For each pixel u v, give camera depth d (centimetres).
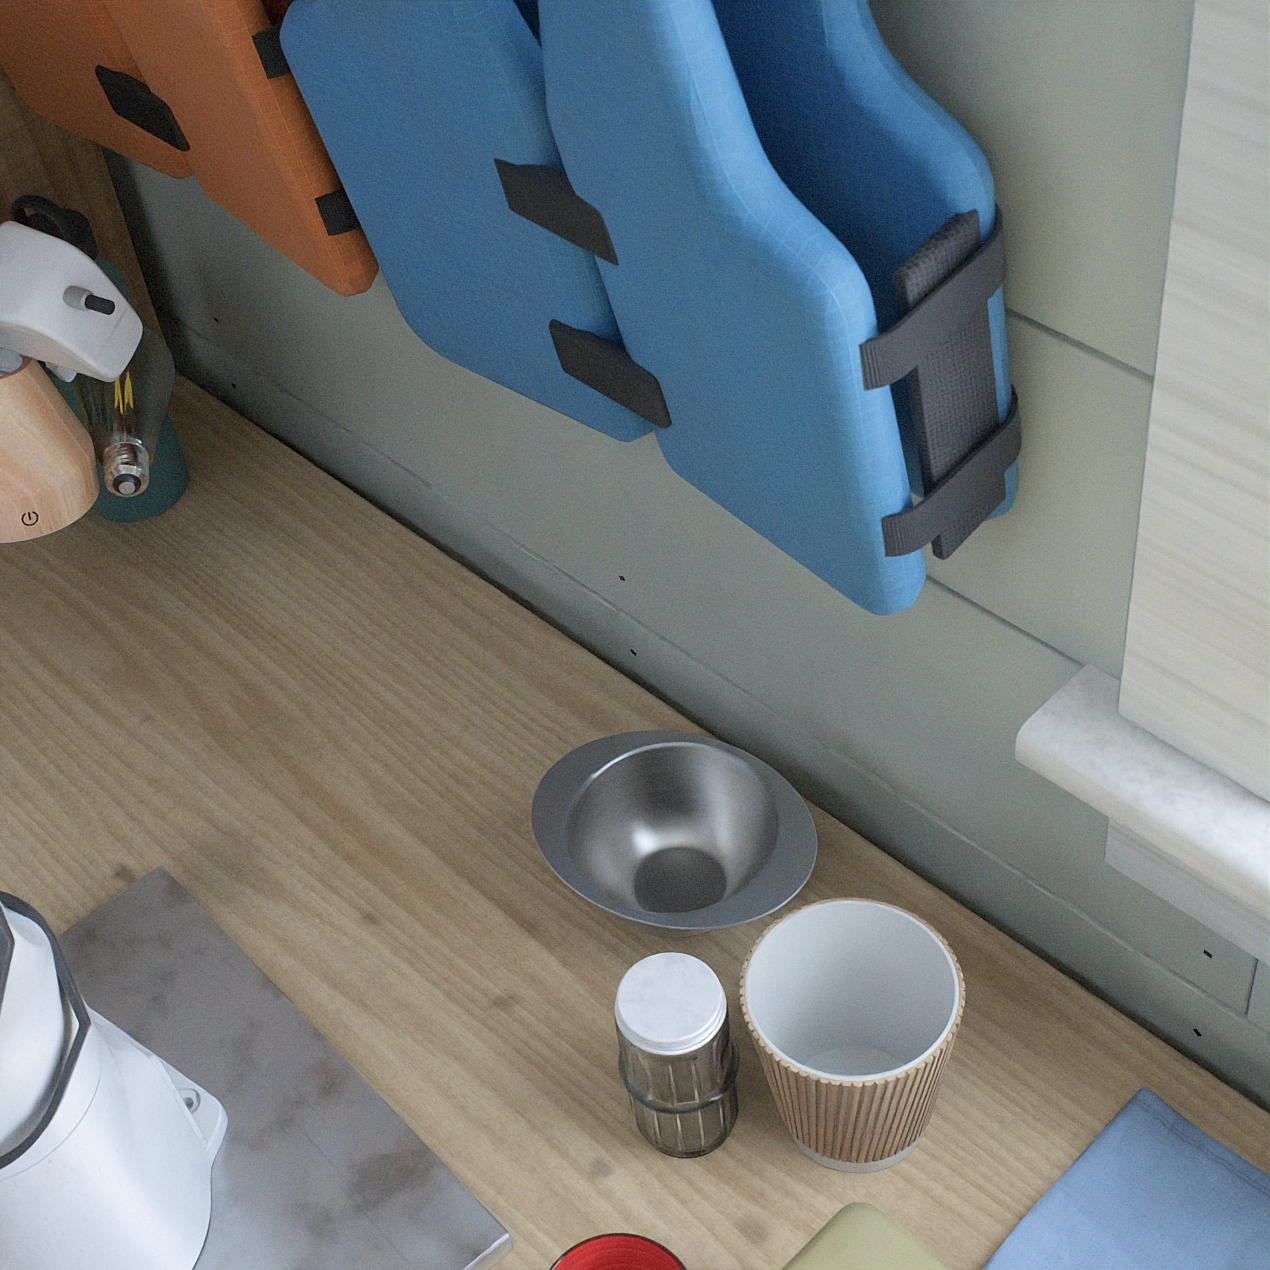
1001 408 86.3
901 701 111.8
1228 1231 99.7
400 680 131.9
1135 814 92.4
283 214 109.4
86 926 120.6
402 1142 108.2
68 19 114.4
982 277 78.9
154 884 121.9
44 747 132.7
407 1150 107.9
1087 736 94.7
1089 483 90.0
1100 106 77.2
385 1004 116.0
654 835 119.7
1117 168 78.3
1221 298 75.7
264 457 148.0
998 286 80.0
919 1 80.9
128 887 122.1
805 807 113.3
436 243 97.7
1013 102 80.3
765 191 75.4
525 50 83.1
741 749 128.8
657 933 112.9
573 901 118.7
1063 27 76.3
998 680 103.8
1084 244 81.9
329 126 95.9
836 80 77.2
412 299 104.3
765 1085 109.1
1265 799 90.6
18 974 85.4
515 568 137.9
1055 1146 104.4
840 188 81.9
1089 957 112.6
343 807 125.8
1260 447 78.6
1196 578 85.6
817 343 77.0
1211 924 99.5
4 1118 91.2
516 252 93.1
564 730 127.1
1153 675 91.4
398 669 132.6
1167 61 73.7
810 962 104.9
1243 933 98.0
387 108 90.8
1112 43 75.0
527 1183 107.5
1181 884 99.4
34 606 141.5
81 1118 95.6
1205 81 70.6
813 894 116.5
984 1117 106.0
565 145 82.6
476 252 95.7
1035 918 114.5
